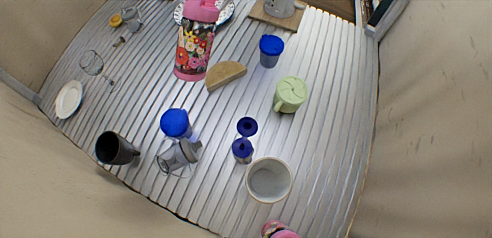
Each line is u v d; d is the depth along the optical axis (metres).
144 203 0.429
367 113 0.576
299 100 0.493
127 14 0.593
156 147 0.531
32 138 0.278
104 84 0.605
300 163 0.522
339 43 0.694
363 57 0.660
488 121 0.135
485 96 0.149
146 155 0.533
